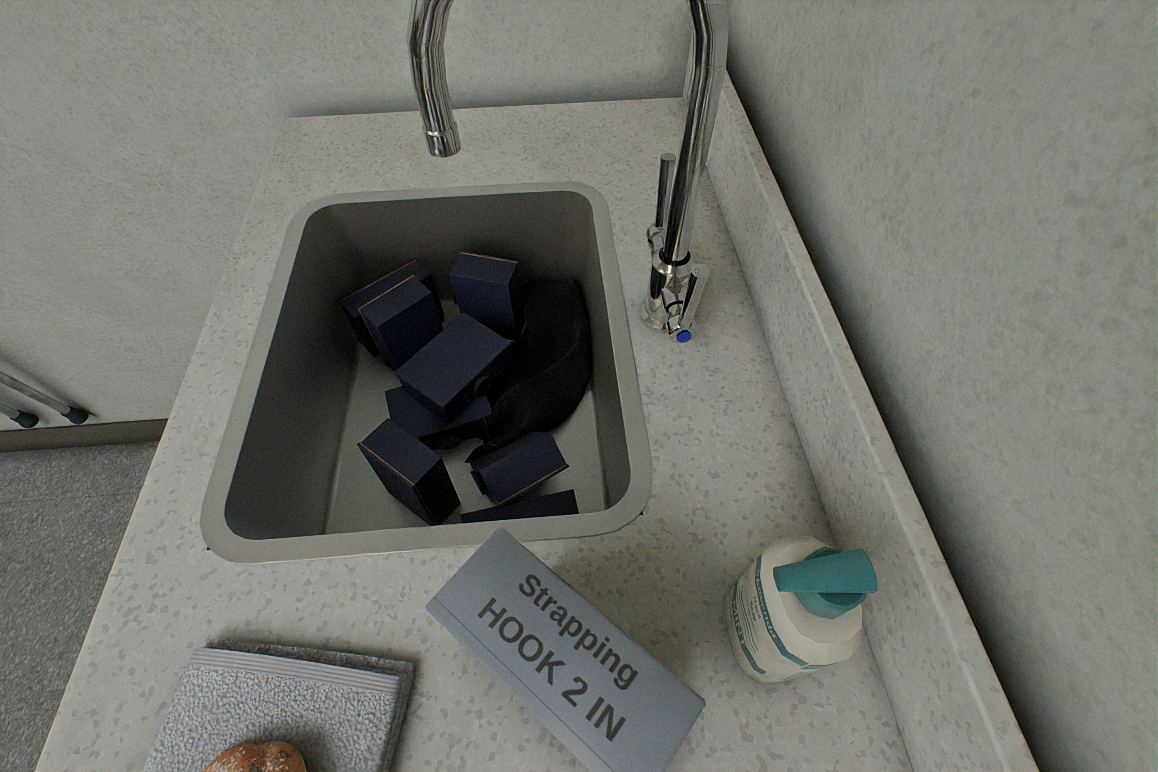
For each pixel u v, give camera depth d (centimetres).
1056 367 28.7
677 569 44.0
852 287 47.5
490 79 80.2
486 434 69.2
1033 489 30.6
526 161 73.8
